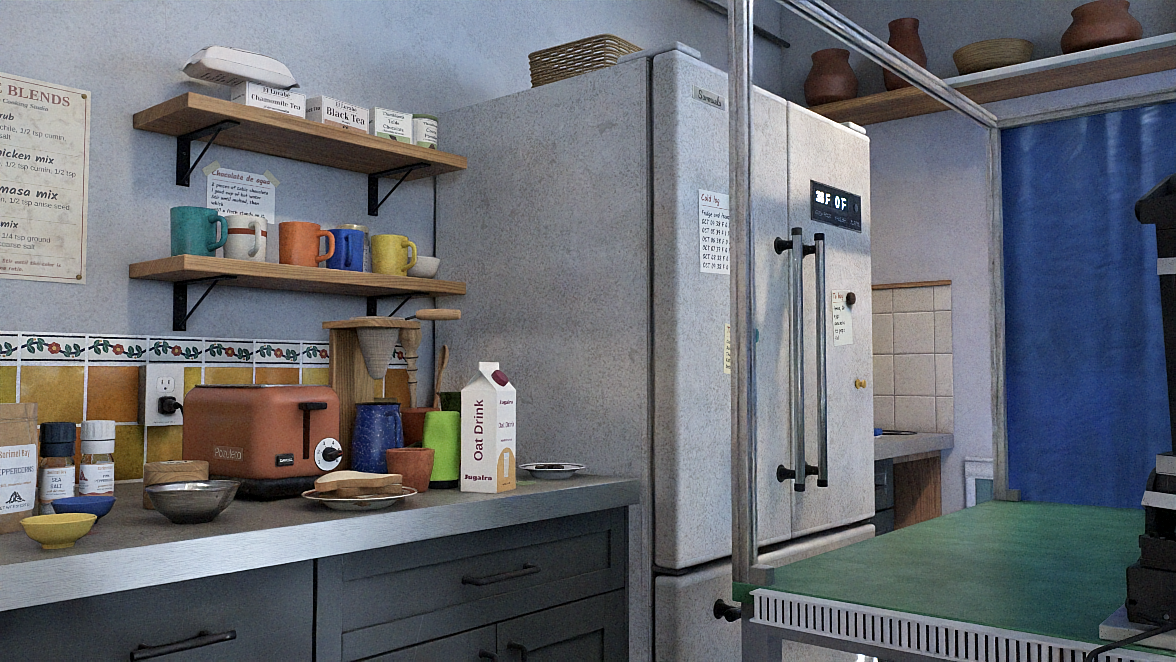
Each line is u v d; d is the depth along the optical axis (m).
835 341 2.359
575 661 1.728
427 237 2.352
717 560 2.008
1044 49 3.123
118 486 1.709
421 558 1.456
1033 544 1.780
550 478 1.837
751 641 1.444
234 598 1.221
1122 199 2.308
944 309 3.296
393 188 2.170
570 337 2.027
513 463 1.662
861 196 2.508
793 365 2.195
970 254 3.253
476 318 2.223
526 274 2.121
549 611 1.670
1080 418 2.337
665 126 1.883
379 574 1.404
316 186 2.113
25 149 1.660
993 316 2.447
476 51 2.501
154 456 1.807
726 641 1.938
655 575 1.888
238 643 1.224
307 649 1.300
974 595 1.366
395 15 2.299
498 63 2.562
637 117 1.931
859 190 2.500
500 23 2.573
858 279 2.477
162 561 1.127
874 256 3.480
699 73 1.933
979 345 3.221
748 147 1.493
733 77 1.495
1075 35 2.846
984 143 3.237
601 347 1.969
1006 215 2.483
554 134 2.082
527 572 1.579
